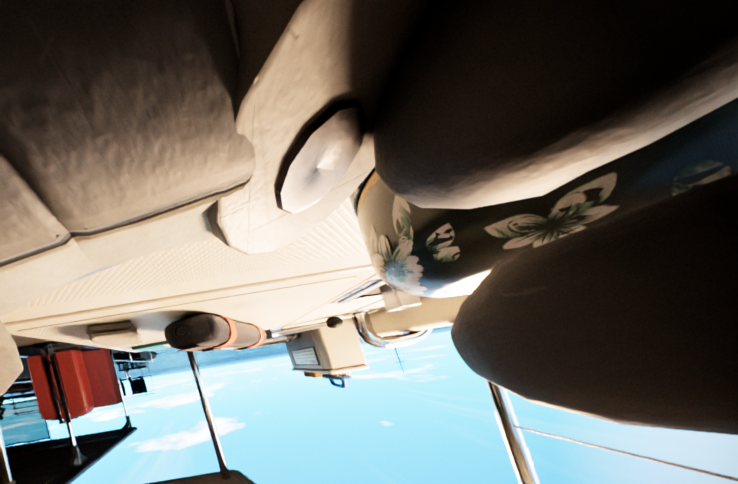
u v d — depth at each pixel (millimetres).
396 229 69
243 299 302
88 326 312
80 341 412
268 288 275
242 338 410
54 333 320
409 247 68
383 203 71
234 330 367
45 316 256
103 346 510
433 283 74
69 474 2013
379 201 73
